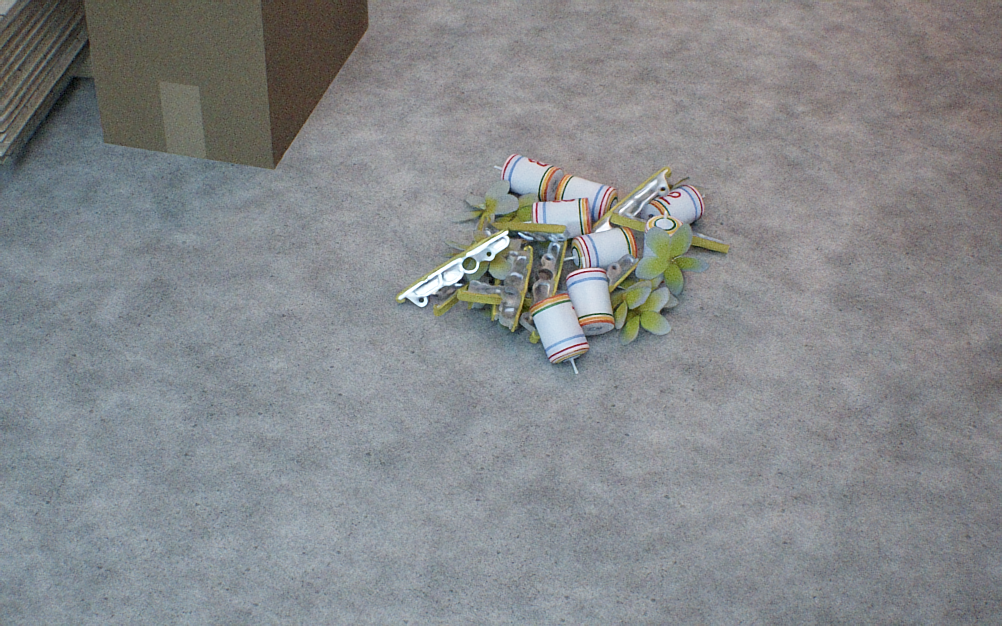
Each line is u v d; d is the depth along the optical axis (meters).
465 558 1.513
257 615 1.463
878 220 1.888
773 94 2.085
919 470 1.588
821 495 1.566
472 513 1.555
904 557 1.504
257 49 1.876
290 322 1.762
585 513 1.554
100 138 2.025
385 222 1.891
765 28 2.207
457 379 1.694
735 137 2.014
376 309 1.777
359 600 1.476
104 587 1.487
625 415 1.652
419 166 1.972
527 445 1.622
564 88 2.096
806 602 1.467
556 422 1.646
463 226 1.884
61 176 1.966
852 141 2.007
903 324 1.751
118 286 1.810
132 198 1.931
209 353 1.726
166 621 1.458
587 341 1.736
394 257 1.843
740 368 1.702
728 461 1.602
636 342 1.734
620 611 1.464
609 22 2.218
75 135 2.031
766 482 1.580
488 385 1.687
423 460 1.608
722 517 1.547
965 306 1.772
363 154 1.991
